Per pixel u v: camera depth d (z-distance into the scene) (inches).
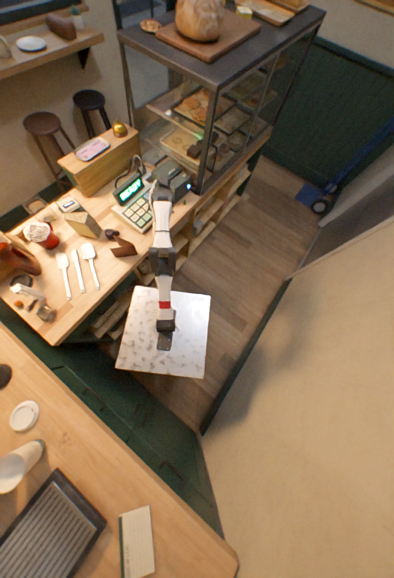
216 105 25.80
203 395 58.56
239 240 81.12
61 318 29.25
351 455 19.25
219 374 61.16
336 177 86.81
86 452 23.73
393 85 61.47
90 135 73.19
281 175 98.64
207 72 24.29
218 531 27.07
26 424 23.84
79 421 24.80
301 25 33.09
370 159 78.10
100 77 67.50
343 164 84.83
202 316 34.53
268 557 19.74
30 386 25.70
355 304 32.90
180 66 24.39
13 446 23.30
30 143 62.75
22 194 70.01
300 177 99.42
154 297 35.00
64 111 64.98
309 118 80.25
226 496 29.99
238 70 25.23
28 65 45.57
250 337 66.43
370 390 21.70
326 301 41.26
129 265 33.53
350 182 87.94
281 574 17.94
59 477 21.82
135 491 22.83
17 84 52.45
